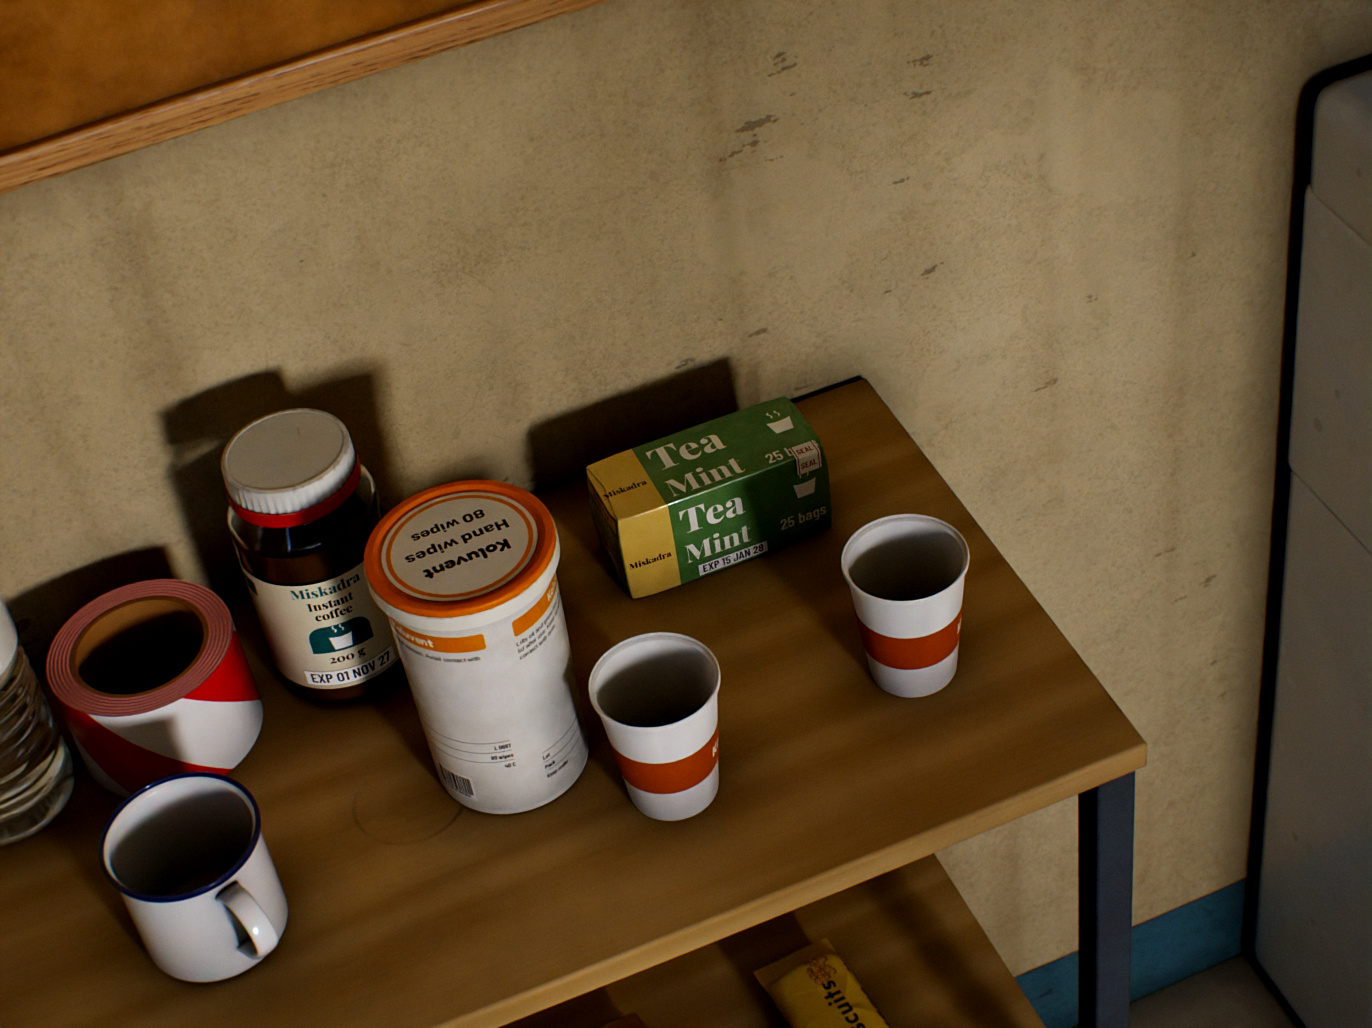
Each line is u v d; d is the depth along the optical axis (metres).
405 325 1.404
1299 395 1.711
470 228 1.380
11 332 1.303
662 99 1.376
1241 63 1.530
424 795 1.335
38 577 1.413
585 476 1.532
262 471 1.299
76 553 1.413
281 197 1.318
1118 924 1.408
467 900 1.275
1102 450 1.707
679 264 1.455
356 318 1.388
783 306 1.508
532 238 1.401
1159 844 2.046
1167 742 1.958
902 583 1.358
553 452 1.509
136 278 1.313
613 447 1.526
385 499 1.480
